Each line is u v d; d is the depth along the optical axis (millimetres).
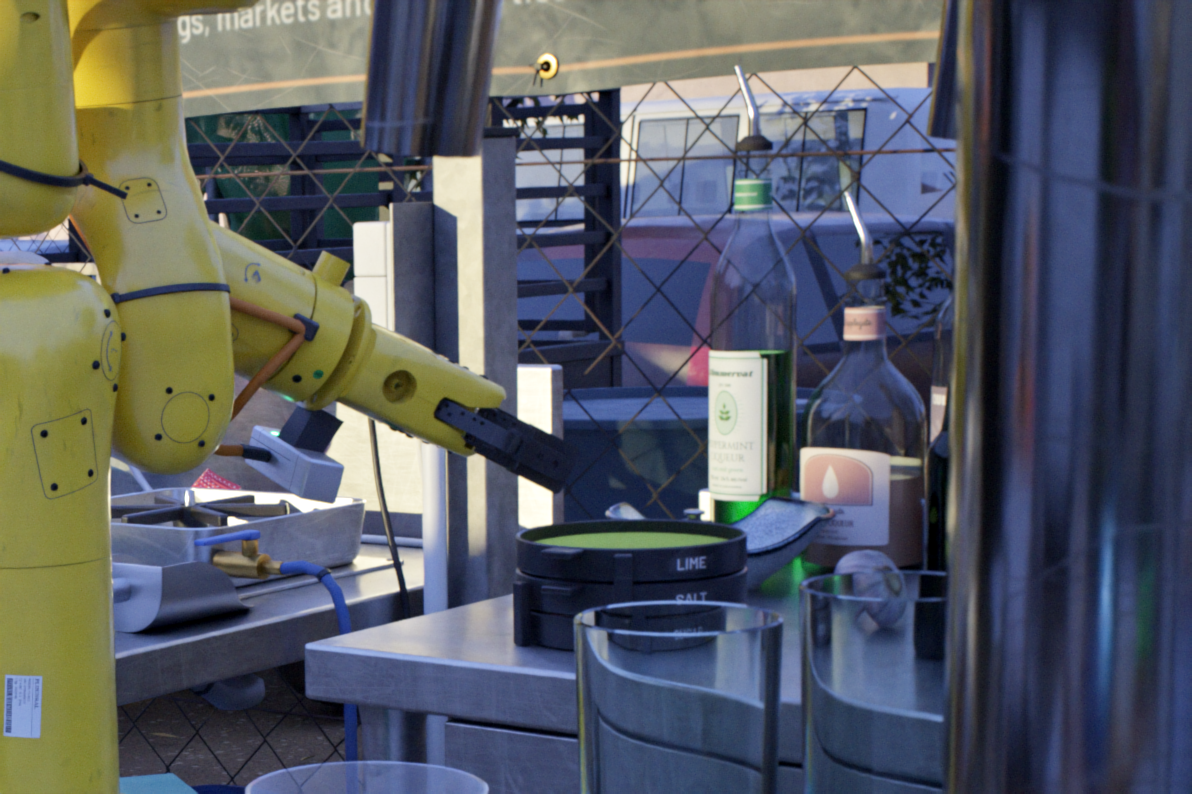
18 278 1364
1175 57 249
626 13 2241
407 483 2412
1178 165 250
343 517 2245
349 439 2452
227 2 1400
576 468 3543
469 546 2123
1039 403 267
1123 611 260
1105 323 258
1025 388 269
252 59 2529
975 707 283
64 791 1390
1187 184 249
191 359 1431
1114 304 257
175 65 1451
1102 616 262
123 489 2665
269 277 1496
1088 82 257
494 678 1683
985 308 276
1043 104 263
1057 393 264
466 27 349
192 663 1956
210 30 2563
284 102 2511
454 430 1539
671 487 3497
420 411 1529
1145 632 258
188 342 1429
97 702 1396
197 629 1987
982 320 277
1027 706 273
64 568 1373
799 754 1537
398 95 352
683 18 2199
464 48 350
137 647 1917
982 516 279
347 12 2442
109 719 1408
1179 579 255
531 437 1564
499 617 1866
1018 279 269
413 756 1786
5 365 1349
